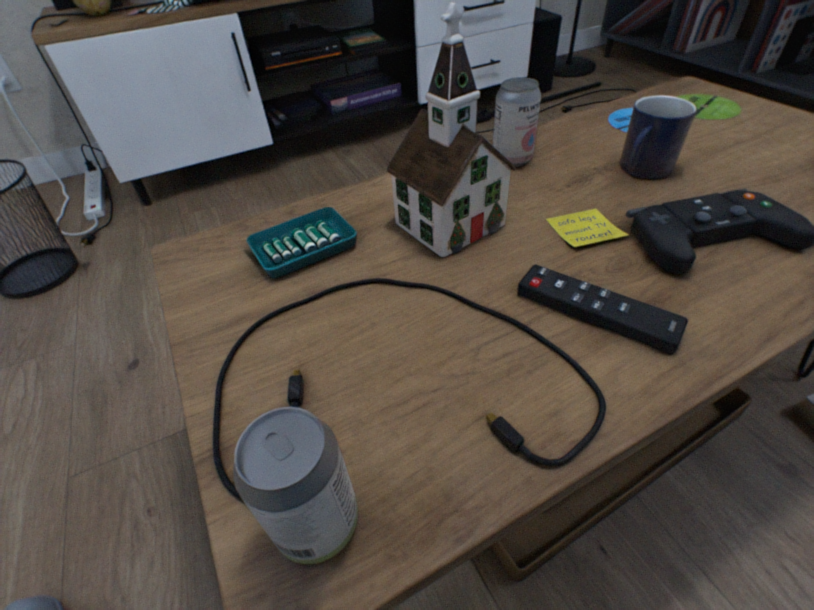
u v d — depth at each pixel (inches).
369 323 20.47
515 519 14.19
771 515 30.25
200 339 20.41
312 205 27.86
